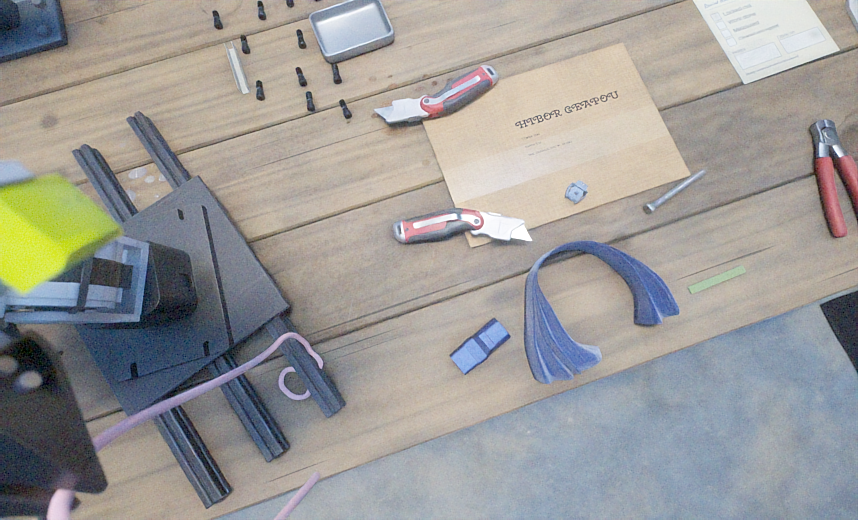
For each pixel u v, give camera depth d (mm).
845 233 450
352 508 1183
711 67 508
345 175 480
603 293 450
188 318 412
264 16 519
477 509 1181
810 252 459
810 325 1284
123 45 518
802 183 476
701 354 1268
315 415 426
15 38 509
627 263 424
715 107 496
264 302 424
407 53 514
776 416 1229
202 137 491
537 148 481
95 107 500
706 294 450
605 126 486
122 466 416
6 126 496
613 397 1243
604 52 507
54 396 127
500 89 497
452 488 1193
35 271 91
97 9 529
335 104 501
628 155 479
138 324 388
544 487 1192
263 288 427
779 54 510
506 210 466
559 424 1228
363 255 460
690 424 1226
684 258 458
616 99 494
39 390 124
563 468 1203
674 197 473
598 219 468
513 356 437
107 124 495
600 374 433
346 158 485
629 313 446
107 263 300
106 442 155
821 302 1299
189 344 407
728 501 1182
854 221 466
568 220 468
